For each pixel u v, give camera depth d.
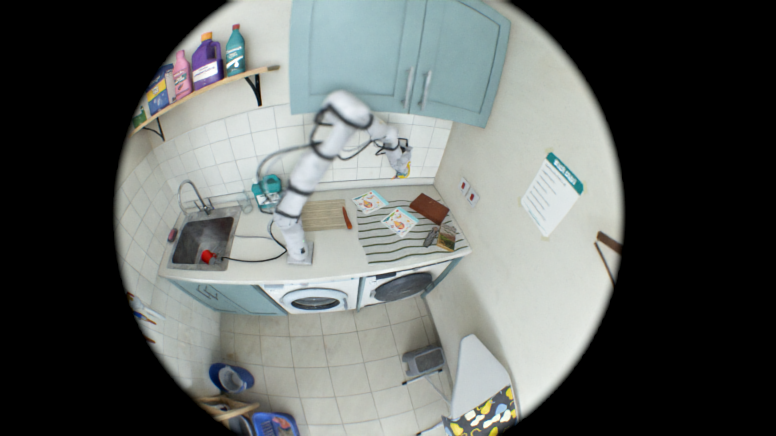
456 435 0.284
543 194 0.491
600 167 0.205
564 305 0.341
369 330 1.420
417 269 1.039
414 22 0.363
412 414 0.835
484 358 0.571
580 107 0.214
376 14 0.337
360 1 0.288
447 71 0.530
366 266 0.868
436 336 1.360
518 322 0.574
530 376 0.362
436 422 0.739
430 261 0.919
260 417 0.554
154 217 0.603
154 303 0.442
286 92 0.714
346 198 1.172
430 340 1.363
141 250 0.439
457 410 0.392
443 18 0.343
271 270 0.789
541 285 0.488
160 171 0.649
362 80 0.535
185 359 0.490
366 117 0.418
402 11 0.330
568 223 0.376
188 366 0.476
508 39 0.357
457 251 0.963
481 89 0.591
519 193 0.625
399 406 0.905
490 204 0.822
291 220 0.615
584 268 0.283
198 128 0.637
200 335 0.805
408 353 1.239
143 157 0.446
